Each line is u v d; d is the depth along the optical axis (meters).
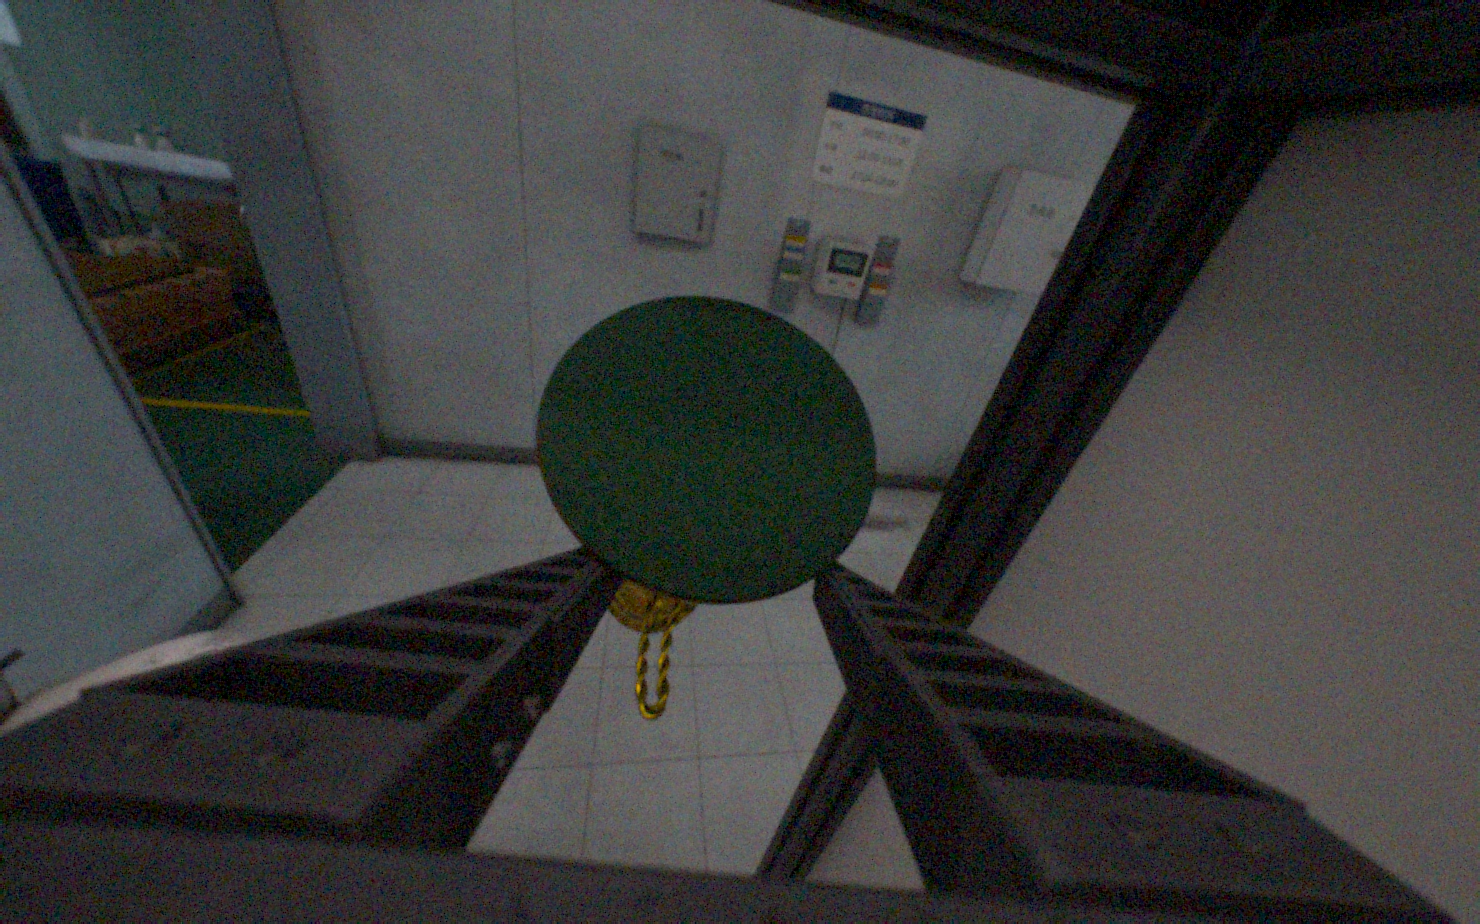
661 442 0.131
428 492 2.135
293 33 1.504
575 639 0.098
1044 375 0.179
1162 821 0.050
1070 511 0.197
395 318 1.993
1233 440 0.144
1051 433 0.185
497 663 0.066
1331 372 0.125
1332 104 0.121
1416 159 0.114
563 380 0.132
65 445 1.027
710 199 1.858
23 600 0.975
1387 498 0.114
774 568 0.123
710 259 2.047
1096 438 0.188
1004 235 2.025
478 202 1.816
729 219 1.973
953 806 0.058
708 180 1.823
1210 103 0.131
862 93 1.805
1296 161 0.135
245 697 0.063
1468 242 0.105
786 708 1.544
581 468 0.122
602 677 1.525
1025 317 2.414
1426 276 0.111
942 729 0.063
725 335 0.152
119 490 1.142
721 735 1.433
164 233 4.084
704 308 0.154
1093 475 0.188
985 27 0.116
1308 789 0.123
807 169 1.916
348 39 1.529
